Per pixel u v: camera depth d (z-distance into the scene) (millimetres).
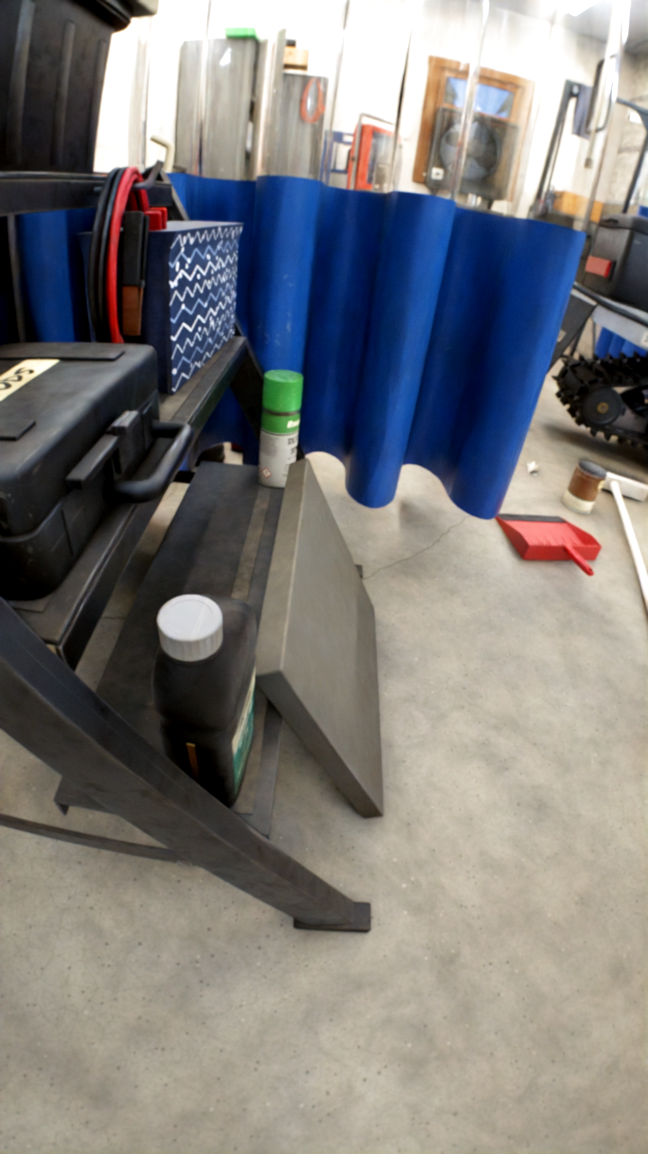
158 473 355
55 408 286
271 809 440
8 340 1116
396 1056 435
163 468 362
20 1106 323
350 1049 440
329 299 1104
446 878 620
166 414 501
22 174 296
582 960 524
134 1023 435
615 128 2832
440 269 866
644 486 1569
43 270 838
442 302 1095
